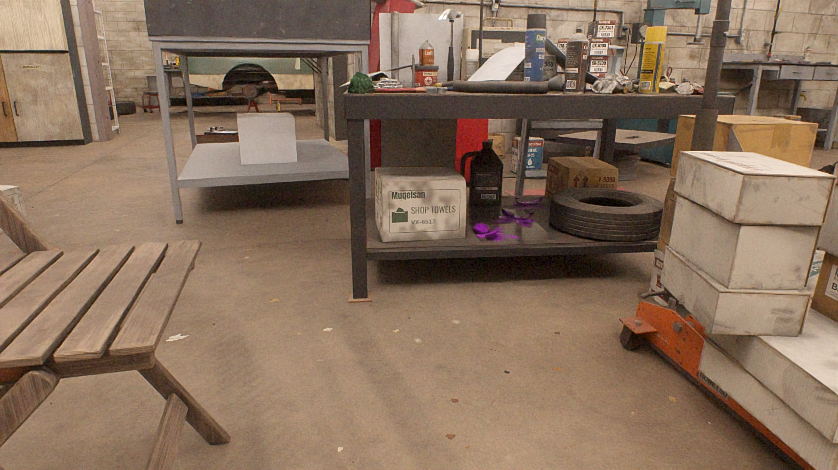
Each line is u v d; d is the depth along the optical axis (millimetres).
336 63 5535
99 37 5832
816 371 812
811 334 930
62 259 817
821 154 5072
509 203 2335
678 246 1087
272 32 2460
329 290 1806
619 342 1465
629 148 3328
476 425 1116
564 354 1402
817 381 792
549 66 1889
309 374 1302
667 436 1082
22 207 2540
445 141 2461
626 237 1781
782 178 841
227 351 1406
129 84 11401
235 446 1047
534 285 1859
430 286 1846
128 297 681
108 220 2638
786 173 843
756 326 919
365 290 1719
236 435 1079
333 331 1520
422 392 1232
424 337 1489
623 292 1803
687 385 1261
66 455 1013
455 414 1152
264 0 2411
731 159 980
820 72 4993
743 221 866
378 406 1179
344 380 1278
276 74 8493
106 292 696
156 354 1386
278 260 2091
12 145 5196
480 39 2105
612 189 2079
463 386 1256
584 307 1686
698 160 1002
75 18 5269
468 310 1661
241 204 2972
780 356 869
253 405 1178
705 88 1264
